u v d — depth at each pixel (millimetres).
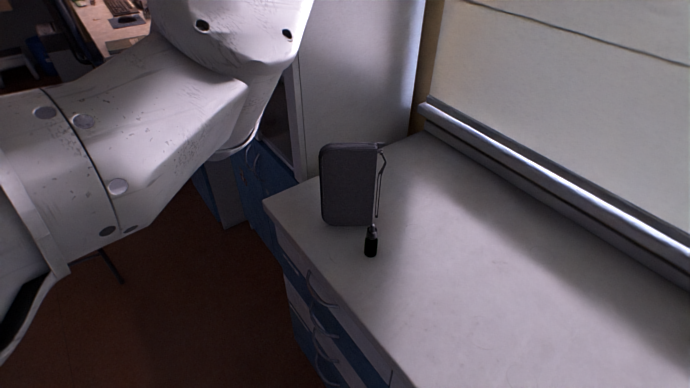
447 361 667
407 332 708
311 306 1029
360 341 843
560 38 779
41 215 160
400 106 1178
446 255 845
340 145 758
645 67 681
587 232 899
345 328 896
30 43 3383
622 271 815
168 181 204
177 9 201
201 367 1510
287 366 1514
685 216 721
